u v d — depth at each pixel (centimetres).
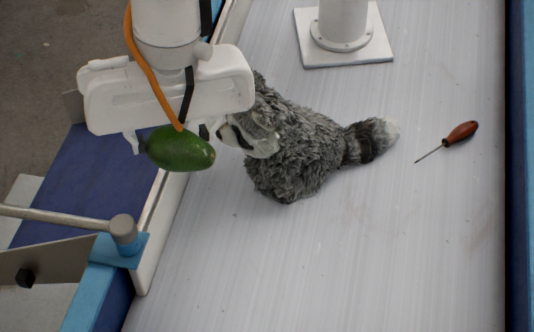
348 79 131.2
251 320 100.5
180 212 112.9
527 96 110.5
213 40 122.3
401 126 123.3
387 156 119.0
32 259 109.3
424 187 114.6
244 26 141.8
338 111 126.0
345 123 124.1
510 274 103.4
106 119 78.8
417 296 102.1
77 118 141.5
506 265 107.3
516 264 100.3
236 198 114.4
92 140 135.2
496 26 139.4
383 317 100.1
